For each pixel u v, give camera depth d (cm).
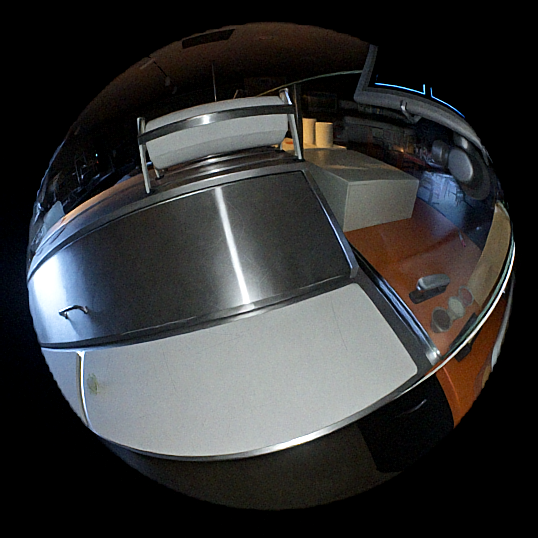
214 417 25.3
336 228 47.8
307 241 46.5
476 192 14.3
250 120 44.5
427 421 29.4
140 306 38.2
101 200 60.2
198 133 42.7
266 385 29.5
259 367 32.0
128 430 20.1
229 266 43.0
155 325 37.2
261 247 45.1
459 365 26.3
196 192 49.5
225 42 90.3
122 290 38.9
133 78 95.2
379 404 25.1
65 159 165.1
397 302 39.9
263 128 46.9
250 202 49.3
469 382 21.1
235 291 41.2
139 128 35.8
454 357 28.3
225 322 40.7
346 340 34.1
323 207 49.9
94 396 22.7
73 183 224.7
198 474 61.7
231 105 41.7
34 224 96.8
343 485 50.2
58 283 36.4
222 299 40.4
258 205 49.2
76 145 192.8
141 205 46.6
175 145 42.7
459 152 12.1
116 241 43.1
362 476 52.6
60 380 20.4
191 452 19.8
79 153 219.8
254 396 28.1
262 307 43.0
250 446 21.6
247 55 151.5
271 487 57.4
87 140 238.1
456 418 15.9
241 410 26.3
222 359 33.3
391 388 25.7
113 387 26.7
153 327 37.1
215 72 216.5
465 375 23.4
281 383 29.6
